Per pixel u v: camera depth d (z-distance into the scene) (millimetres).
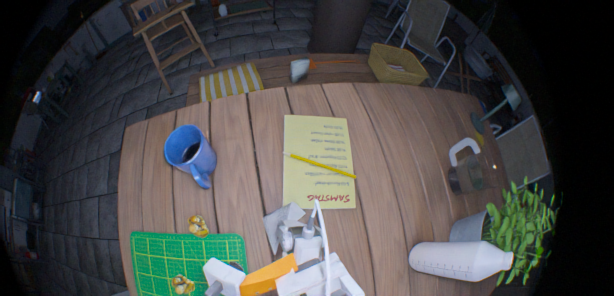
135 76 1510
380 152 384
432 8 830
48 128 1427
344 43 1226
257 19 1767
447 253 192
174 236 323
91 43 1556
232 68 794
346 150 375
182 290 250
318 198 344
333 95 433
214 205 357
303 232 165
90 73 1750
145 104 1348
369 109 422
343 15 960
